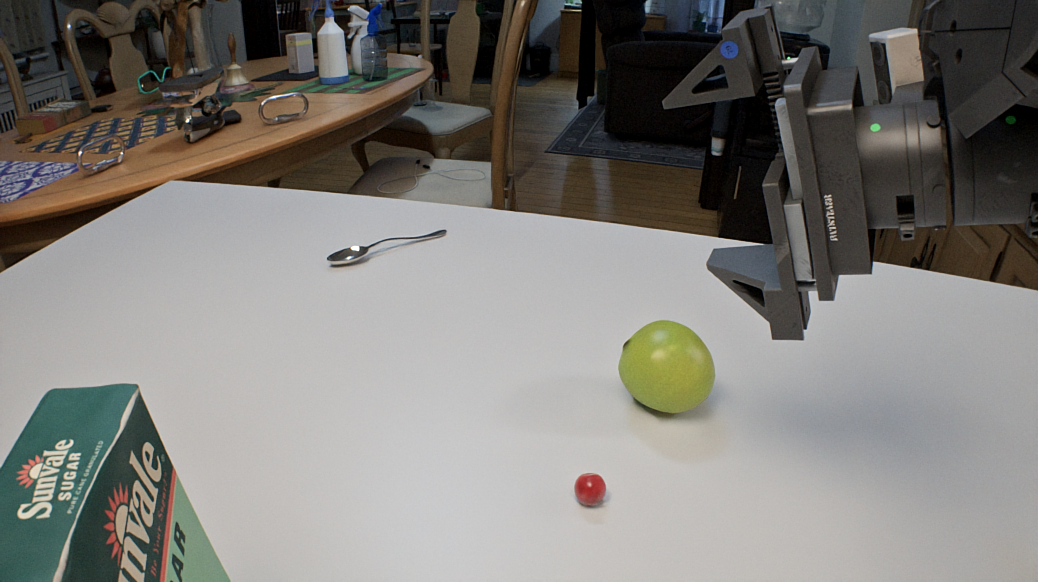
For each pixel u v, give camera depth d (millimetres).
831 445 420
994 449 410
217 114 1165
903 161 224
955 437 424
